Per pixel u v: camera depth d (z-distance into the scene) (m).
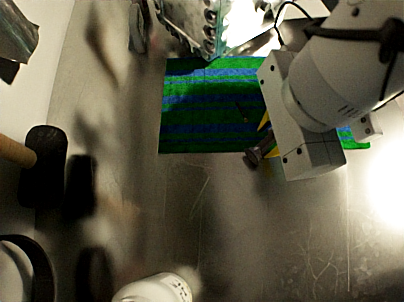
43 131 0.272
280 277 0.276
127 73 0.394
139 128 0.354
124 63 0.403
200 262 0.286
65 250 0.291
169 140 0.342
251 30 0.384
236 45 0.371
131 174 0.329
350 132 0.340
